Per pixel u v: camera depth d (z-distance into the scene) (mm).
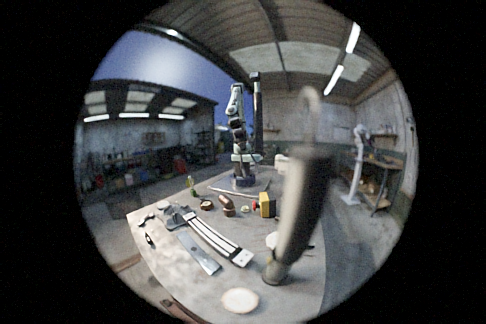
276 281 107
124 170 2554
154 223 255
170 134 5362
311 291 57
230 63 1818
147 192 1859
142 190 1890
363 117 1573
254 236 271
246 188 596
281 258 90
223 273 142
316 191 69
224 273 143
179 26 453
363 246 348
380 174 956
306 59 1283
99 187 669
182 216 306
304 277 105
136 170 3162
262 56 1516
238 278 131
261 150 645
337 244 634
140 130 3555
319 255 153
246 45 1207
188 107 4312
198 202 458
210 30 747
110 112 1375
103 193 913
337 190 1883
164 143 5047
